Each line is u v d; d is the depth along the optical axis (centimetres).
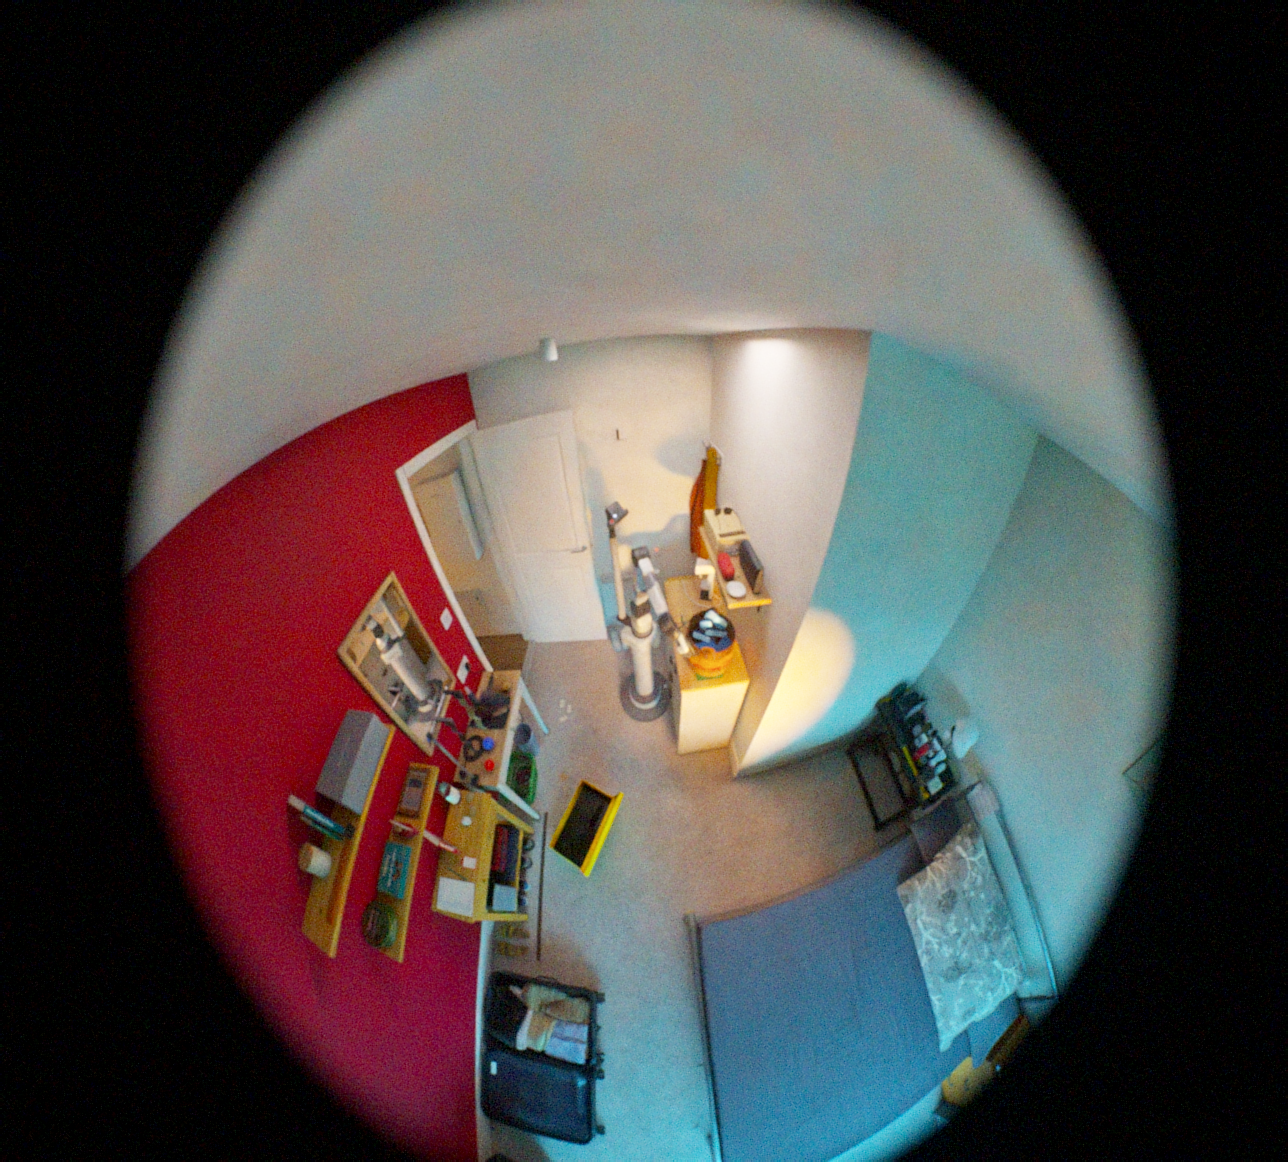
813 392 79.9
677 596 219.4
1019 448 60.2
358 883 51.3
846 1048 40.9
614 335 149.5
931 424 60.7
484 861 108.7
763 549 139.8
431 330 34.6
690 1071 64.6
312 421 44.8
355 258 7.8
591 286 38.7
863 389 57.2
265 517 39.0
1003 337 13.8
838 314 44.4
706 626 174.1
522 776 196.6
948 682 132.6
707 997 75.2
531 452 192.2
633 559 164.6
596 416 200.1
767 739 168.1
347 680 73.6
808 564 99.1
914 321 28.3
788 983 73.4
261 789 27.2
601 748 223.6
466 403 169.5
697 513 238.3
